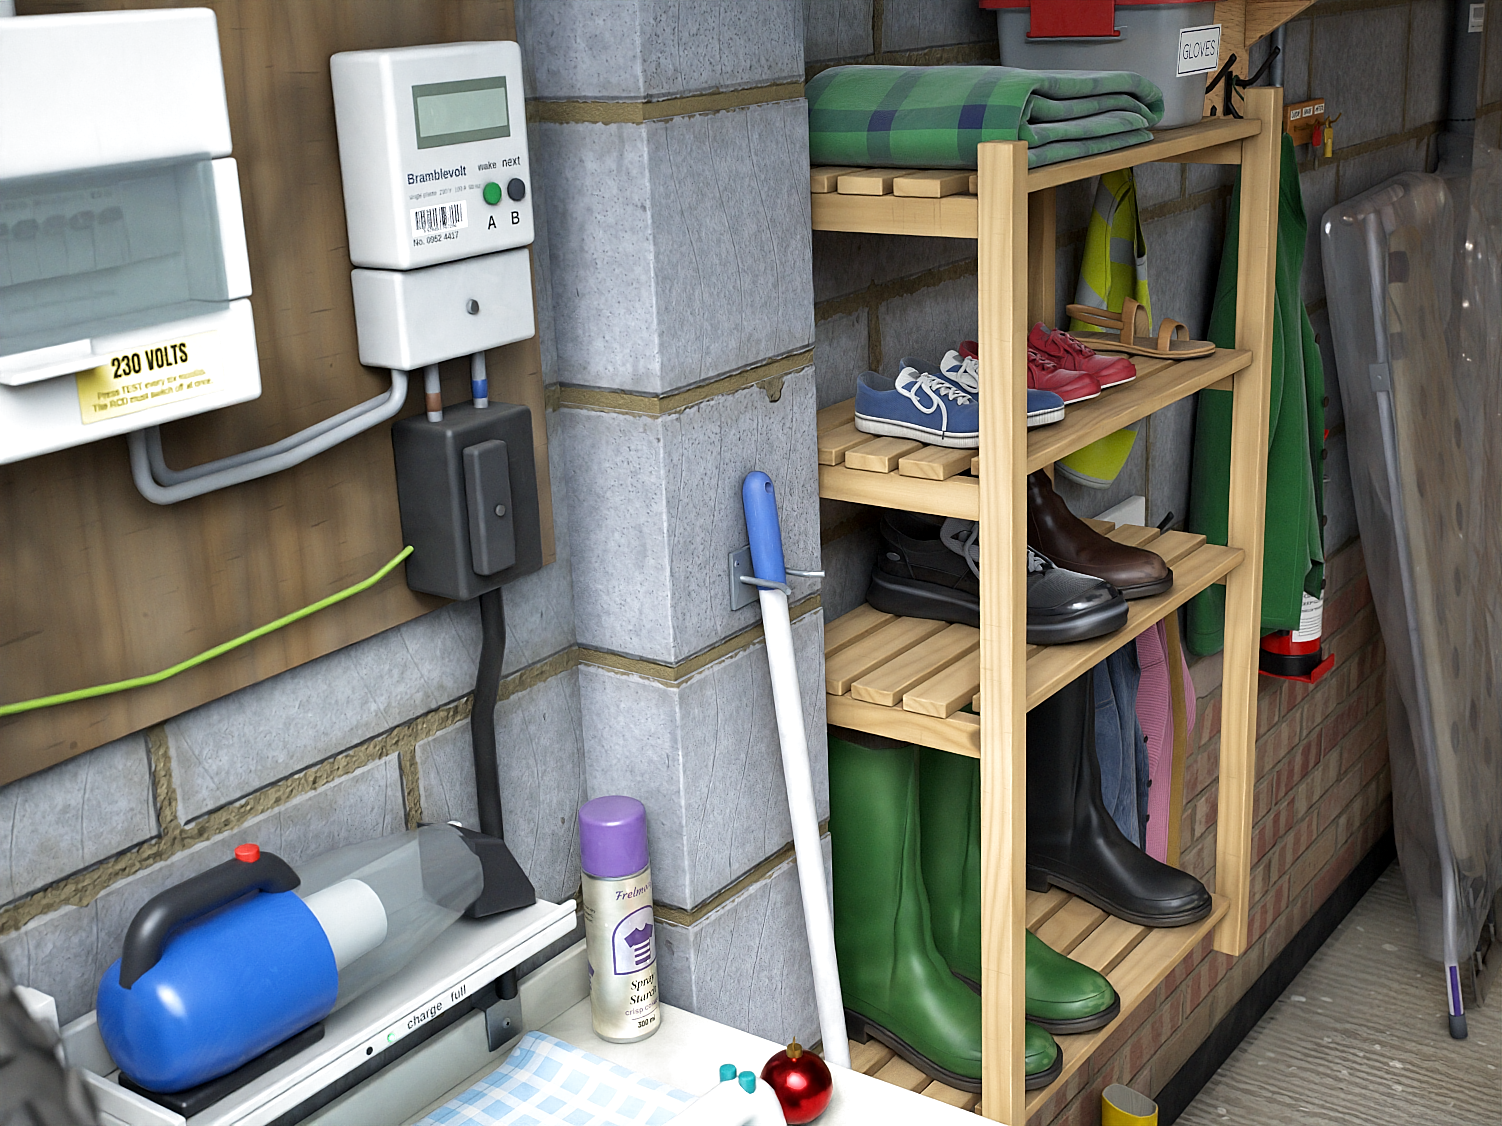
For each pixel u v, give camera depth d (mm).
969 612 1867
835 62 1790
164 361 1092
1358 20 2916
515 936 1398
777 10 1530
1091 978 1944
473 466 1346
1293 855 3255
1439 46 3256
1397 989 3306
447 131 1299
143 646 1228
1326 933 3472
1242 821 2164
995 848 1691
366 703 1416
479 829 1539
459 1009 1552
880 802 1842
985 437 1582
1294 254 2517
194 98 1083
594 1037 1601
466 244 1331
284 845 1370
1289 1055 3126
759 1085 1289
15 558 1142
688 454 1519
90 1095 469
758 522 1578
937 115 1584
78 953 1237
